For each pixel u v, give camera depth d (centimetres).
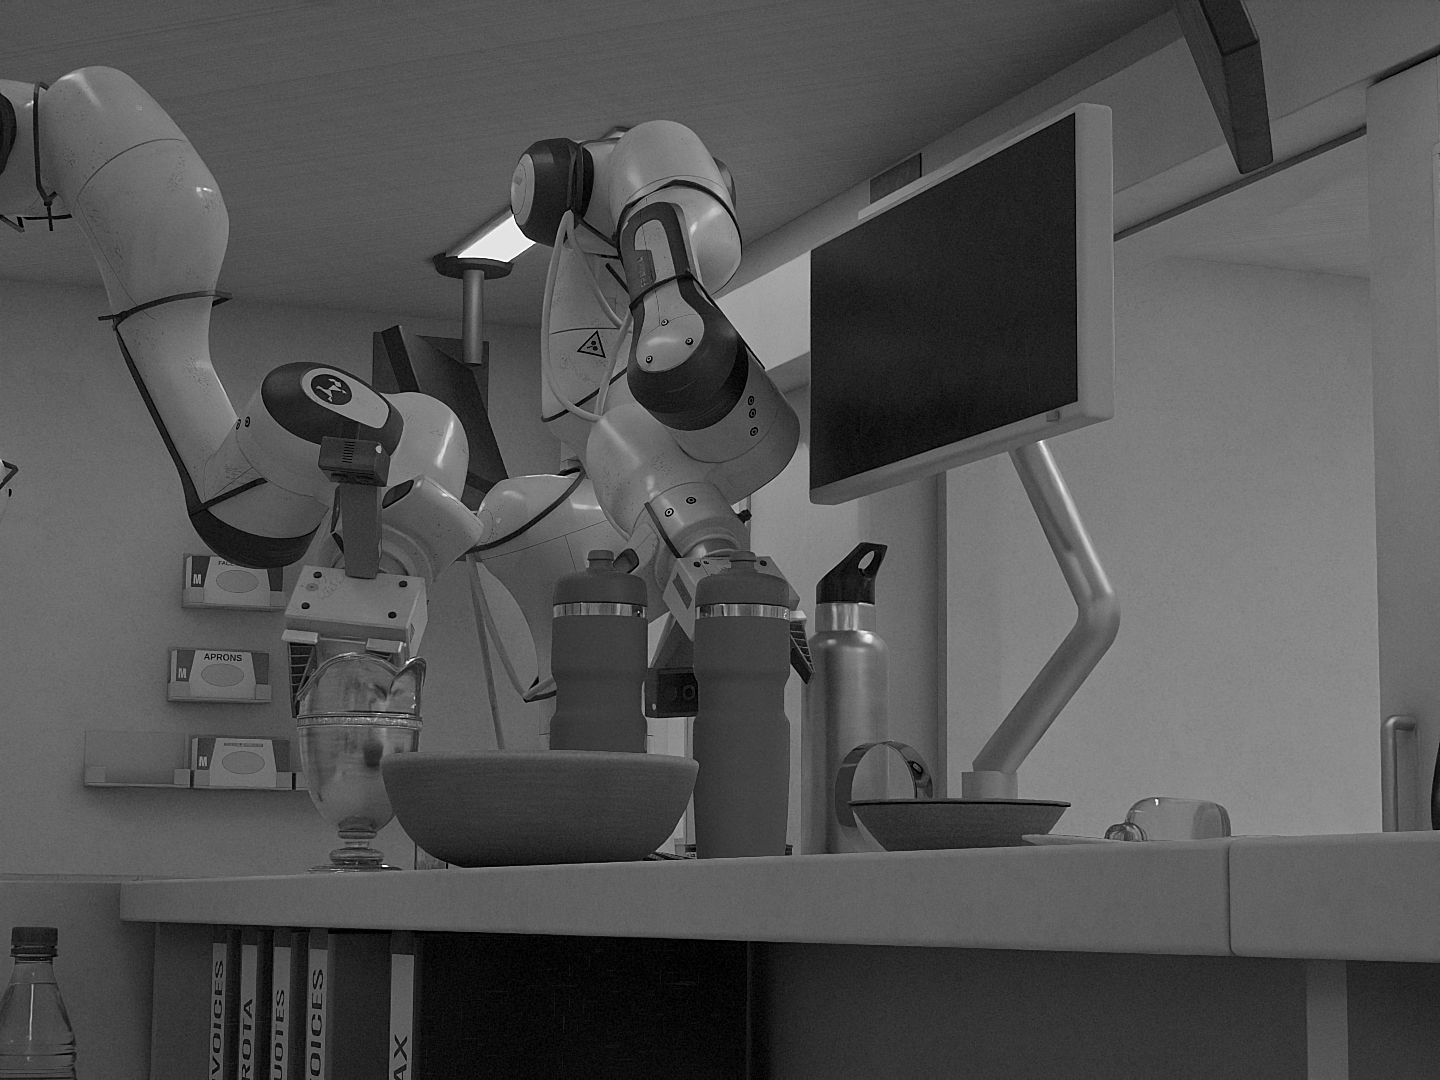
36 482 704.3
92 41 512.1
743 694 208.2
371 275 699.1
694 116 557.1
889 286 228.8
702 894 104.5
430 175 603.5
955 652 555.3
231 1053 195.7
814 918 95.0
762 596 209.1
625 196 252.6
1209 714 660.7
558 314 270.6
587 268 259.6
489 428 701.0
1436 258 390.7
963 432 214.9
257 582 714.7
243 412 211.8
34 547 702.2
